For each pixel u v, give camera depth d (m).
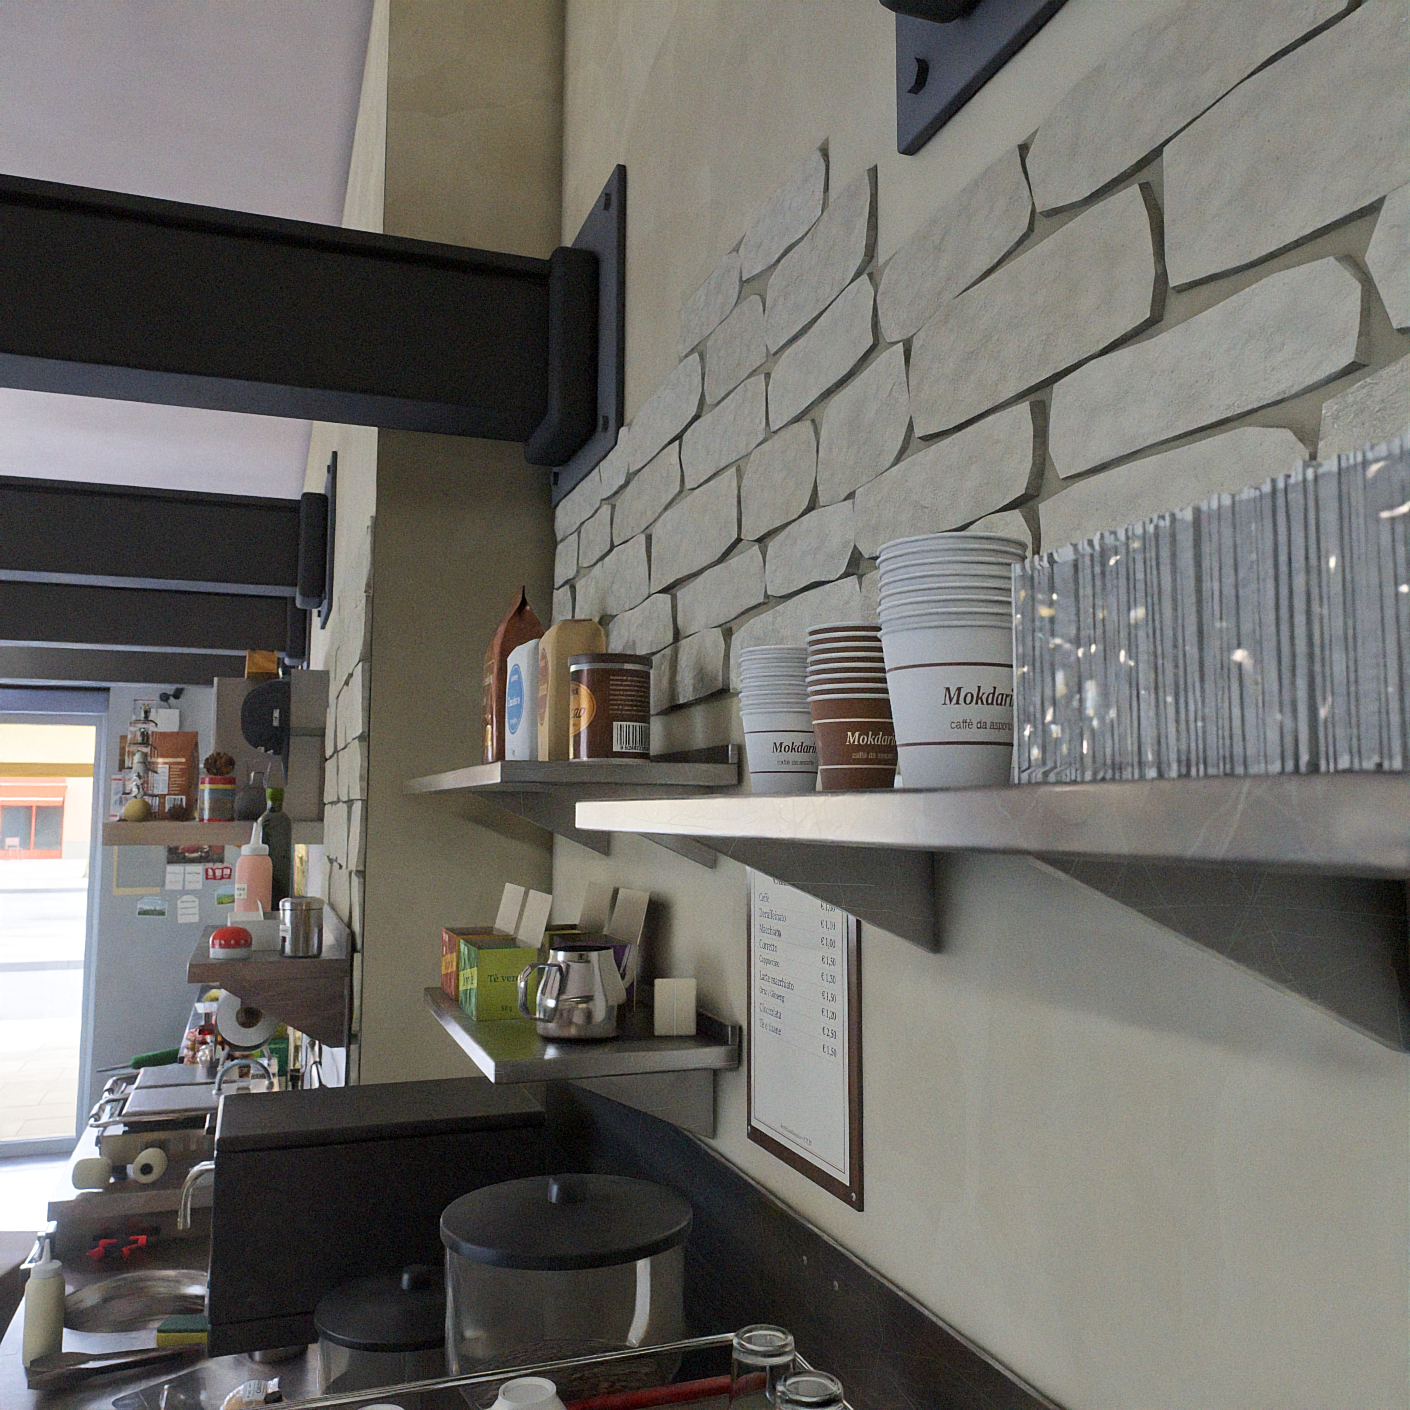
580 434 1.812
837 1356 0.992
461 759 2.010
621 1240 0.951
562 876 1.978
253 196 3.224
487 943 1.499
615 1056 1.185
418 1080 1.943
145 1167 2.900
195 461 5.669
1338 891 0.511
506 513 2.072
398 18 2.083
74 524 3.039
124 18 2.501
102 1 2.448
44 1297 2.169
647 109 1.670
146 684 5.679
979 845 0.390
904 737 0.622
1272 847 0.278
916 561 0.611
